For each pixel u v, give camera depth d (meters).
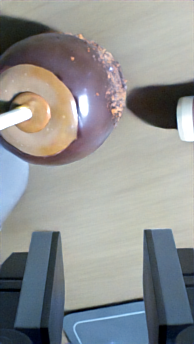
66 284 0.385
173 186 0.329
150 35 0.300
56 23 0.317
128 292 0.369
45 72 0.258
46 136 0.269
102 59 0.279
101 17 0.306
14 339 0.090
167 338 0.096
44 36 0.274
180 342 0.088
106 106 0.273
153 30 0.299
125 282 0.366
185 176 0.324
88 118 0.266
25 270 0.111
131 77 0.313
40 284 0.106
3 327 0.100
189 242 0.339
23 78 0.262
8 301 0.107
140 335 0.375
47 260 0.114
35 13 0.319
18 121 0.258
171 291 0.103
